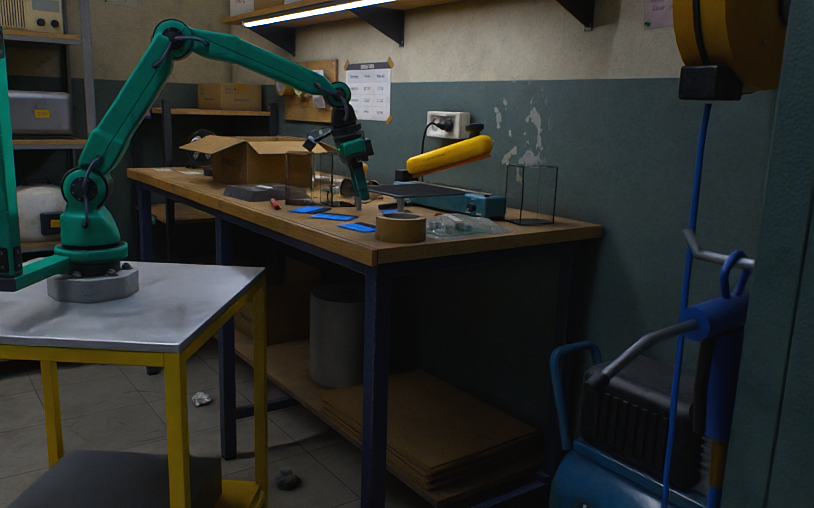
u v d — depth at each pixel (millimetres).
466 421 1962
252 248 3526
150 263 1724
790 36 417
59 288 1371
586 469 1462
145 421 2486
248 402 2671
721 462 522
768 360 447
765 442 454
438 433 1884
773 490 452
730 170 1449
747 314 456
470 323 2182
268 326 2694
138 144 3293
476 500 2051
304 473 2170
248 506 1715
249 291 1584
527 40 1875
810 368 426
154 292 1466
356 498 2041
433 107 2230
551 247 1678
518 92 1920
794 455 439
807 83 412
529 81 1883
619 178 1676
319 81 1447
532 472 1875
